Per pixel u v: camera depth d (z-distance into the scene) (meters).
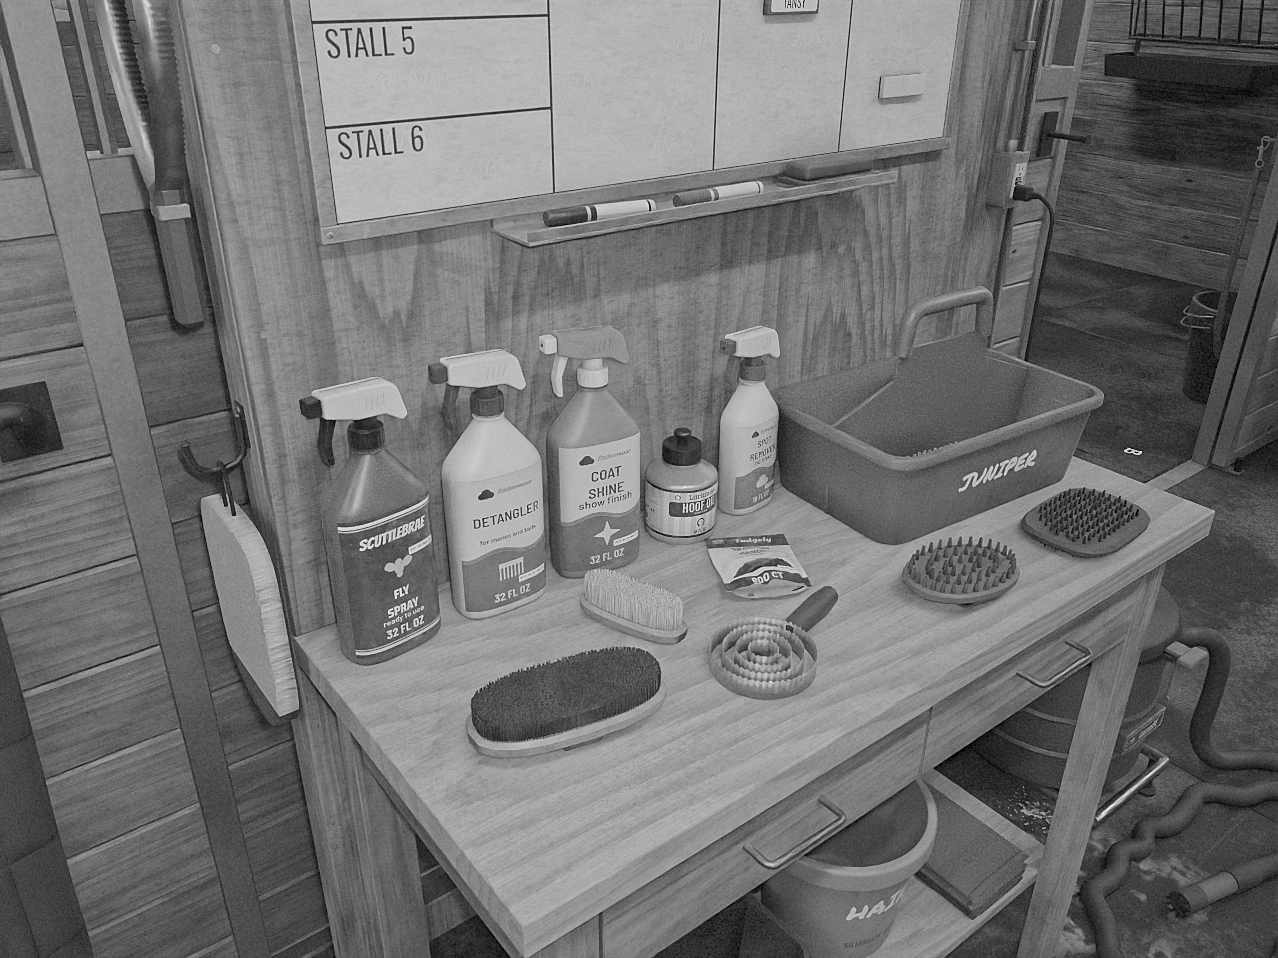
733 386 1.233
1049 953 1.711
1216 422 3.347
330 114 0.887
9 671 1.020
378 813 1.188
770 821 0.985
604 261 1.141
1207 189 5.117
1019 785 2.091
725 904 0.991
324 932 1.729
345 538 0.962
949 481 1.240
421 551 1.022
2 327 1.055
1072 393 1.394
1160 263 5.401
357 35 0.876
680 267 1.213
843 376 1.413
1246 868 1.848
